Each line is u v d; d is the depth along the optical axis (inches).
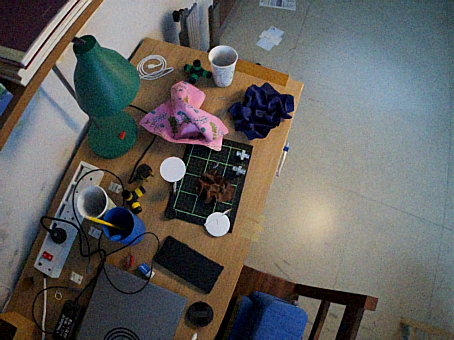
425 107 69.33
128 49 36.02
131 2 32.10
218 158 31.65
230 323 32.07
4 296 26.08
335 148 64.71
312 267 56.14
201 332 25.90
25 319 24.99
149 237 28.87
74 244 28.37
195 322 25.93
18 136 22.99
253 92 32.96
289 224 59.01
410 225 58.89
